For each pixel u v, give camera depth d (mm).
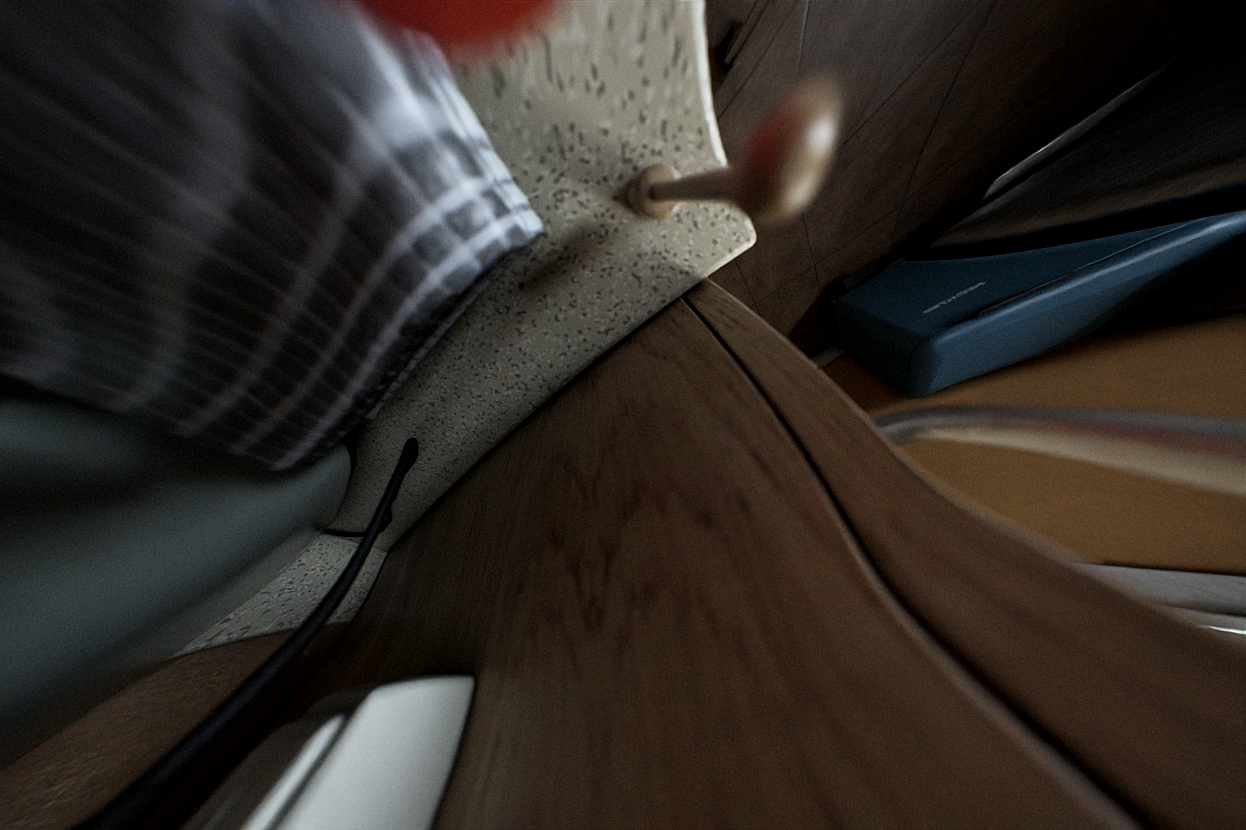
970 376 719
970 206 816
